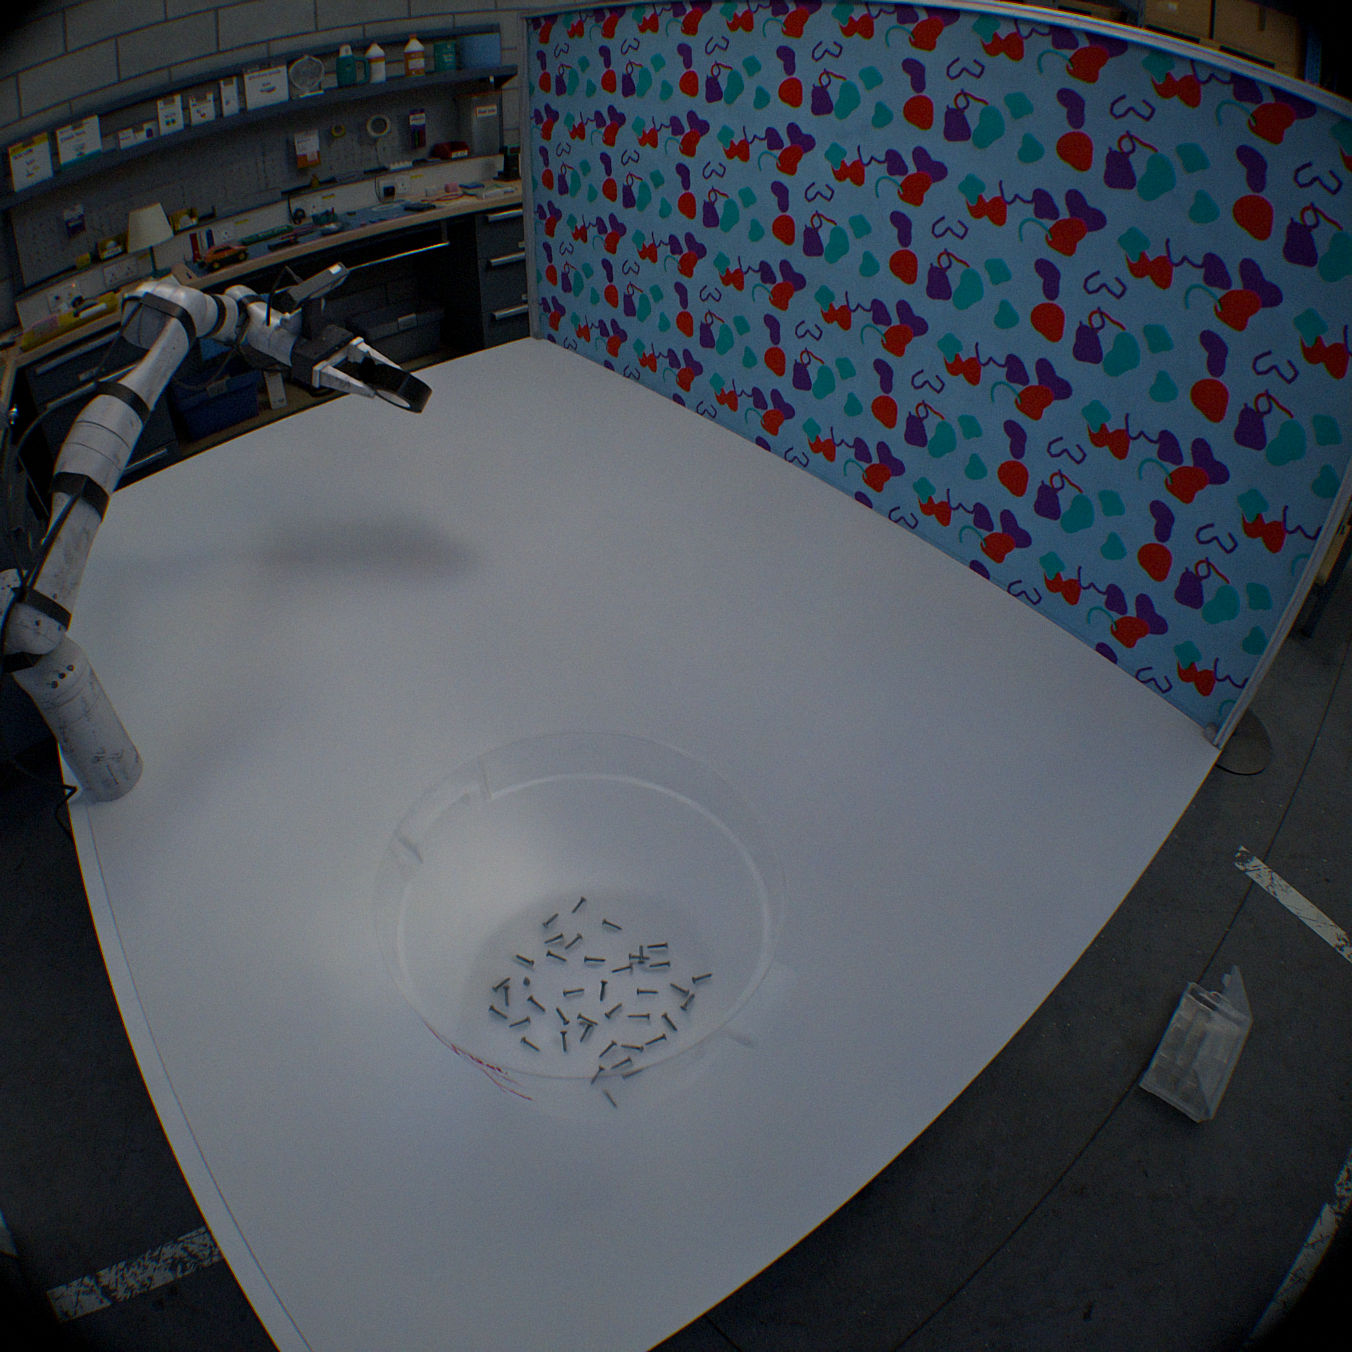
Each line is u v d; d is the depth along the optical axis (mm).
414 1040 694
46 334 2002
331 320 3417
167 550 1302
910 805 911
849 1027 712
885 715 1018
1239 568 858
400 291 3564
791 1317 1003
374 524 1339
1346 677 2145
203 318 884
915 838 876
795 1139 629
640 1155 620
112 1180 1058
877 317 1176
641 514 1353
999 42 760
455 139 3197
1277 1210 970
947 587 1218
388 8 2591
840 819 898
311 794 912
